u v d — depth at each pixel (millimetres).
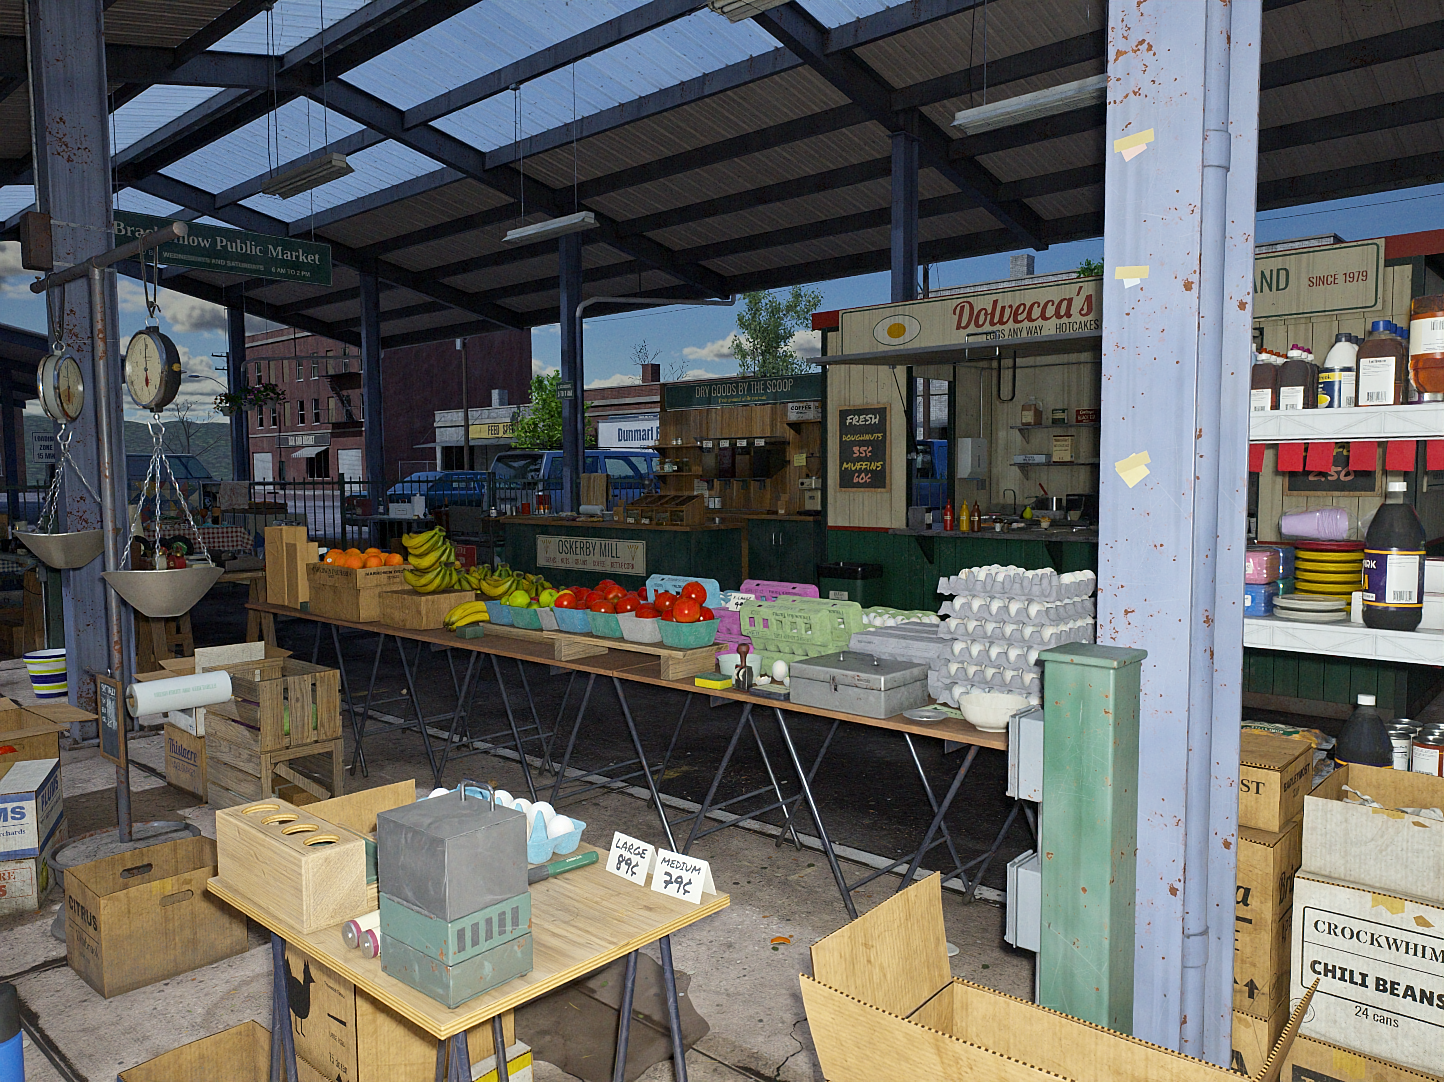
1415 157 9998
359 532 13173
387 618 3944
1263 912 1855
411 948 1153
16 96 10844
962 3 8342
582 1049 2375
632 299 14404
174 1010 2564
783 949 2867
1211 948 1791
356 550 4331
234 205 15578
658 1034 2435
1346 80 8962
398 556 4171
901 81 9903
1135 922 1614
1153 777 1582
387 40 10069
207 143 13036
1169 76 1506
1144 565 1572
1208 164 1507
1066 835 1437
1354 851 1809
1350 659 5382
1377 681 5312
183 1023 2503
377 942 1230
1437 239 5023
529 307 19002
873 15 8901
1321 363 5389
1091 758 1407
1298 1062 1862
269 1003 2595
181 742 4297
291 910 1323
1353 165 10341
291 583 4498
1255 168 1672
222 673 3264
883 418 7179
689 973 2729
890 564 7232
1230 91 1690
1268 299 5517
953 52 9311
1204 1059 1810
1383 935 1767
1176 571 1541
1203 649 1564
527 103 11306
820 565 7200
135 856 2917
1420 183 10007
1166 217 1520
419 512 12508
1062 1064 1335
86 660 5137
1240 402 1708
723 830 3820
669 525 8752
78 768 4691
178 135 13397
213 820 3971
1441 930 1714
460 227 14969
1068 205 12042
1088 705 1405
